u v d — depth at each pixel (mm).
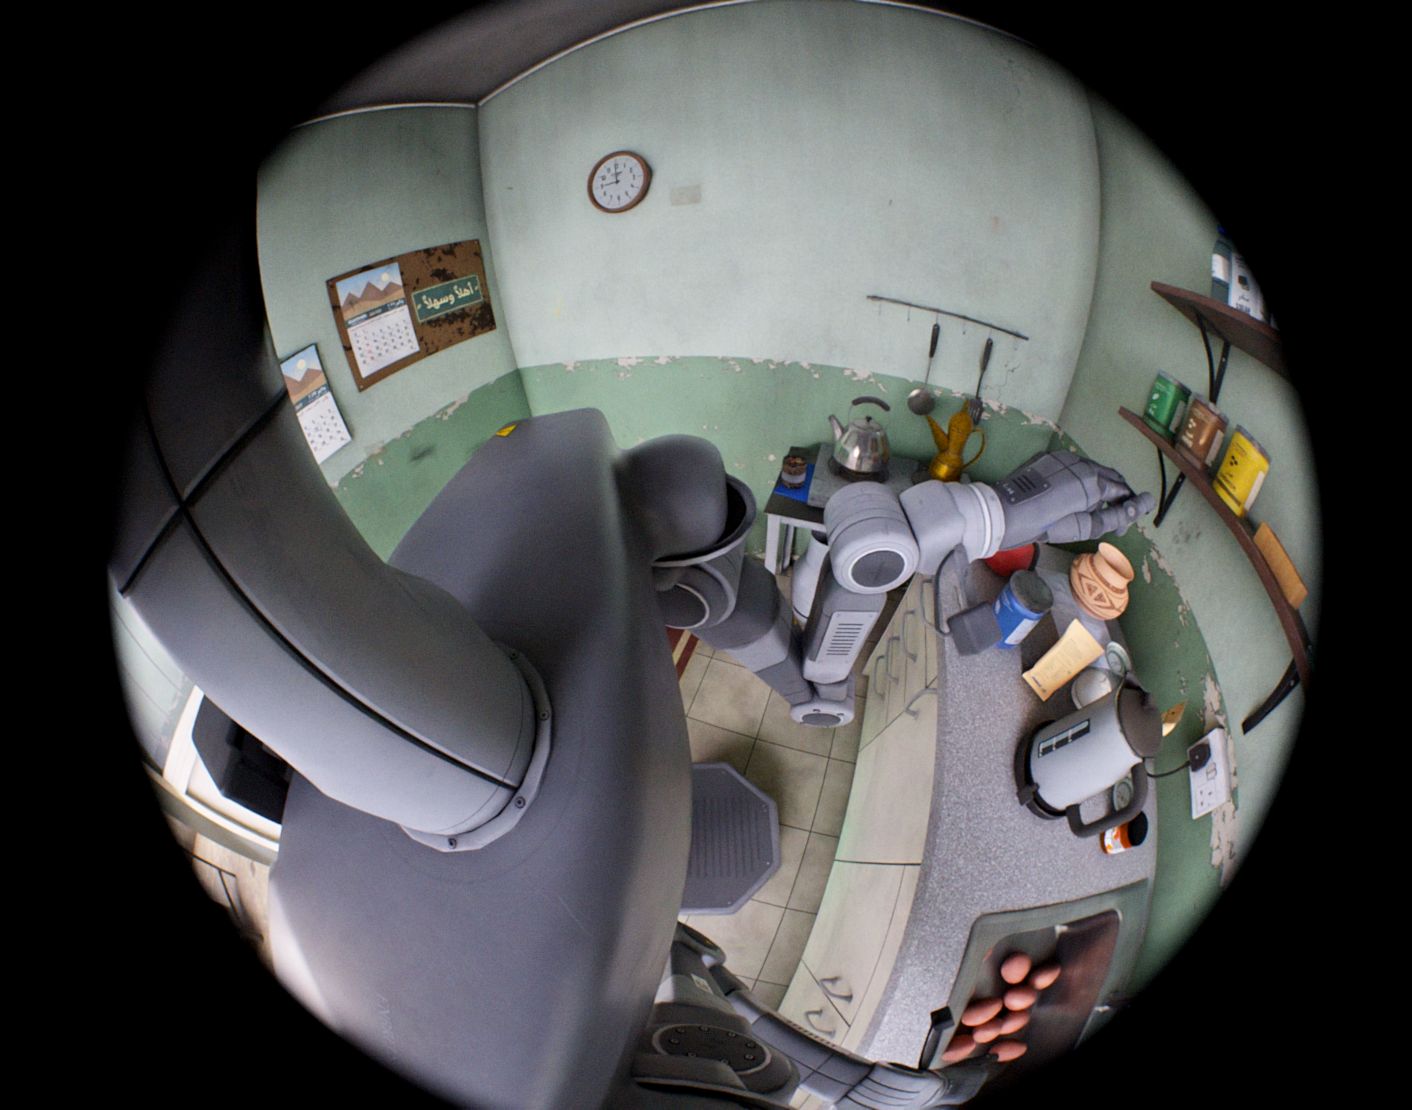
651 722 100
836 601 276
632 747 85
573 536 140
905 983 188
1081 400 727
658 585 254
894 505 239
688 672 1512
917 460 1282
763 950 695
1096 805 279
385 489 1093
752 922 777
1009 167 371
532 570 127
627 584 130
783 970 630
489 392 1491
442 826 51
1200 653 228
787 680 390
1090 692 395
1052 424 915
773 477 1604
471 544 141
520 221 992
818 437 1388
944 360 977
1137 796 154
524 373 1626
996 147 335
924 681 708
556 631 106
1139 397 436
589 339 1388
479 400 1449
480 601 116
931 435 1188
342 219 373
